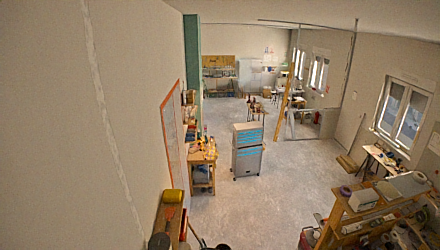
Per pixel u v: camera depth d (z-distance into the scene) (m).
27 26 0.309
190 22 2.888
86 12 0.548
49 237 0.366
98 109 0.663
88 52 0.584
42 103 0.381
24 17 0.295
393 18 1.305
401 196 1.267
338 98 5.011
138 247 0.960
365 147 3.451
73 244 0.457
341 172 3.948
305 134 5.529
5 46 0.253
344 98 4.738
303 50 7.158
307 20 3.120
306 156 4.534
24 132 0.321
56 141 0.434
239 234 2.744
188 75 3.249
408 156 2.789
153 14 1.339
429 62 2.216
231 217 3.023
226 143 5.067
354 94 4.320
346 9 1.457
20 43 0.295
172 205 1.441
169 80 1.942
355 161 4.137
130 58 0.962
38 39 0.351
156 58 1.461
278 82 8.611
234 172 3.798
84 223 0.529
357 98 4.214
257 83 8.897
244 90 8.507
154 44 1.398
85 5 0.537
